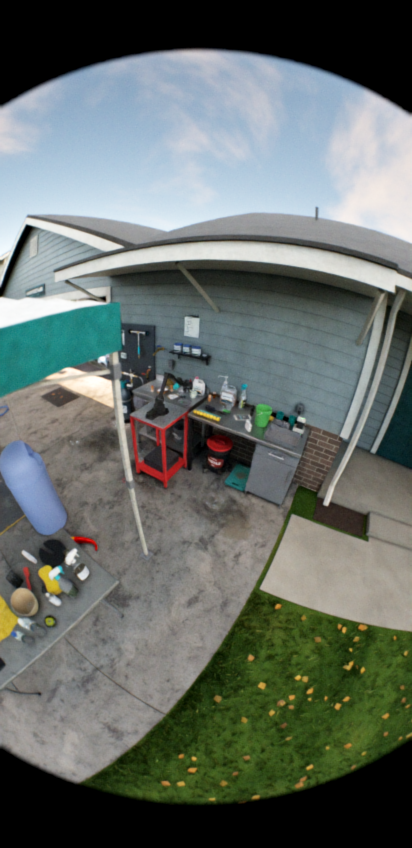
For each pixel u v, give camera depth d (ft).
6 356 1.918
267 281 6.917
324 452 8.563
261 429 8.199
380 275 2.943
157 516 8.173
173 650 4.228
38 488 5.915
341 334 6.426
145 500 8.754
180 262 5.918
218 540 7.470
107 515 7.943
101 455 10.732
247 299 7.588
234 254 4.309
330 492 8.460
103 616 4.799
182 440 10.693
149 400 9.955
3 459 5.146
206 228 8.357
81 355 2.847
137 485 9.374
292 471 7.617
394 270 2.710
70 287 12.088
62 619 2.886
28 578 3.309
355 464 10.211
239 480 9.815
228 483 9.646
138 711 2.473
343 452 11.031
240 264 5.448
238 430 8.061
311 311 6.633
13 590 3.021
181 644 4.403
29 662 1.845
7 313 2.141
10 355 1.958
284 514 8.454
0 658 1.594
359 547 6.826
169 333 9.991
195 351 9.182
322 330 6.726
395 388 9.091
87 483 9.146
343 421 7.643
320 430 8.300
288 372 8.072
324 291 6.085
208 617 5.156
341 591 5.467
